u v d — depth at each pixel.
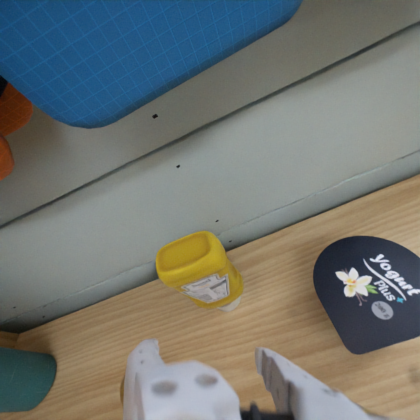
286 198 0.353
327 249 0.263
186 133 0.243
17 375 0.311
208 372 0.056
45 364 0.352
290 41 0.201
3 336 0.421
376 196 0.342
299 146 0.287
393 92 0.259
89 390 0.327
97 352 0.357
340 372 0.241
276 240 0.360
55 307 0.444
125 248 0.359
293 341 0.273
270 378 0.101
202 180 0.294
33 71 0.101
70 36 0.096
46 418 0.325
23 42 0.093
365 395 0.225
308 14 0.189
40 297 0.409
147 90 0.125
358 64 0.228
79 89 0.112
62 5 0.089
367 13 0.198
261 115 0.246
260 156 0.285
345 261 0.248
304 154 0.298
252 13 0.113
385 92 0.257
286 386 0.084
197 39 0.114
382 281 0.225
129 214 0.310
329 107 0.256
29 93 0.109
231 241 0.405
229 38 0.118
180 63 0.119
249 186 0.319
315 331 0.271
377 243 0.247
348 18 0.198
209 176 0.291
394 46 0.223
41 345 0.405
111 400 0.308
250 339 0.291
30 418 0.334
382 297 0.217
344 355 0.248
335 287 0.237
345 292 0.231
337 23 0.198
